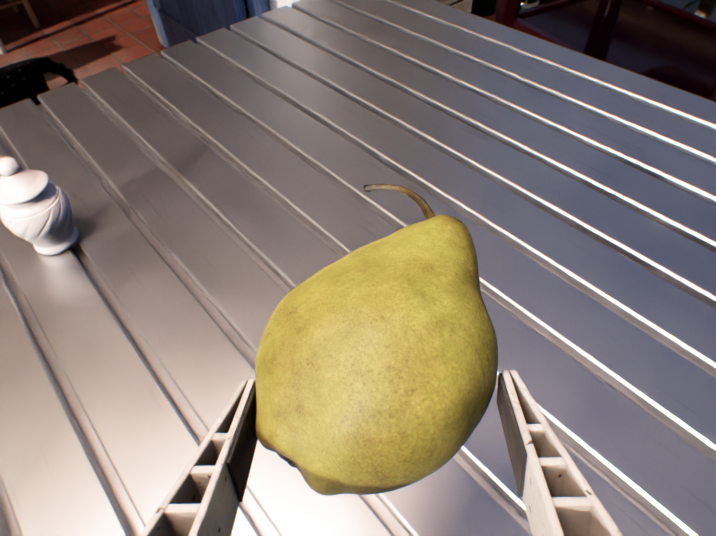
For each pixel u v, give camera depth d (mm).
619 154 502
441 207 460
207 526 111
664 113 545
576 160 497
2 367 366
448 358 124
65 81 2370
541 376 341
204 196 486
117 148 548
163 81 645
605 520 101
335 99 596
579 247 419
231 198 482
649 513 292
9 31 2801
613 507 284
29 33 2769
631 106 557
